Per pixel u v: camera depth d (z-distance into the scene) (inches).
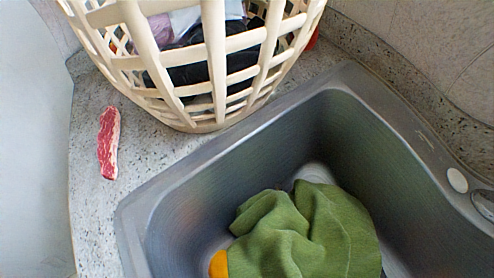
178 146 10.82
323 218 12.31
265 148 12.59
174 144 10.90
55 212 21.20
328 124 15.18
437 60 9.24
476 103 8.09
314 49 15.97
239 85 10.05
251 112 11.63
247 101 9.48
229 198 13.25
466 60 7.86
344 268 10.25
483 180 8.51
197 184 10.37
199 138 11.07
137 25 4.32
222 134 11.02
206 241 14.56
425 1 8.48
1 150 13.32
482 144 8.17
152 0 3.96
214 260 12.82
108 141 10.68
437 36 8.67
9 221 16.97
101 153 10.19
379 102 12.28
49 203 19.77
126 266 7.29
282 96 12.60
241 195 14.07
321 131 15.78
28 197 17.01
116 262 7.44
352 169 15.11
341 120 14.40
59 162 18.76
